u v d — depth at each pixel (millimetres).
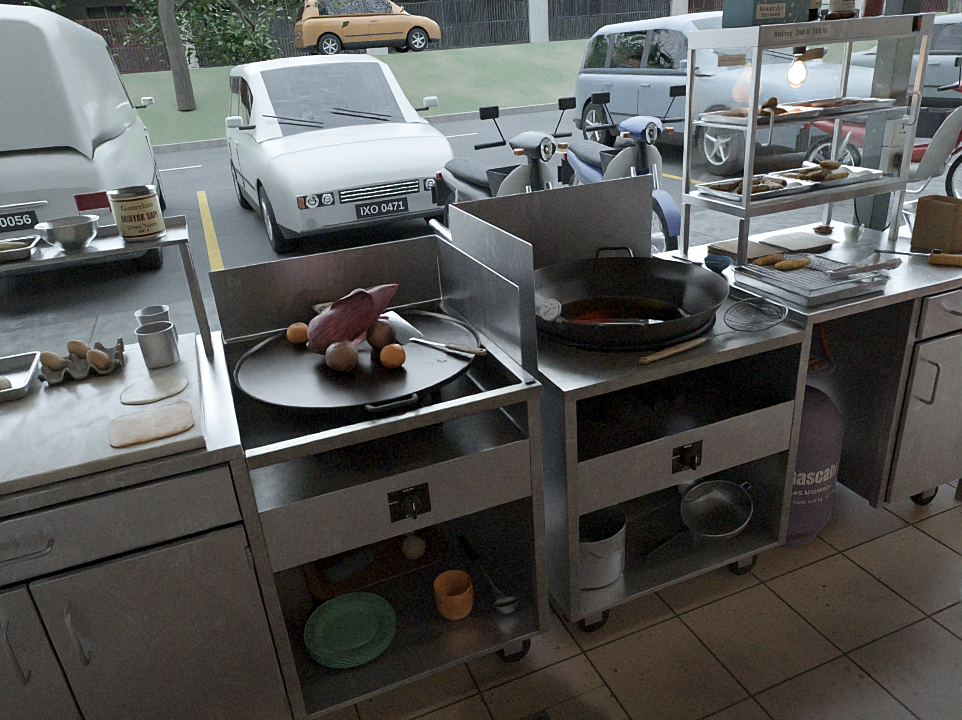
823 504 2145
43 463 1247
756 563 2171
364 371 1616
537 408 1551
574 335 1740
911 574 2083
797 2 1953
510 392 1500
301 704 1592
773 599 2030
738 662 1837
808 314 1757
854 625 1923
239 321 1900
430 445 1655
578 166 5280
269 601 1465
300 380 1595
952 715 1657
